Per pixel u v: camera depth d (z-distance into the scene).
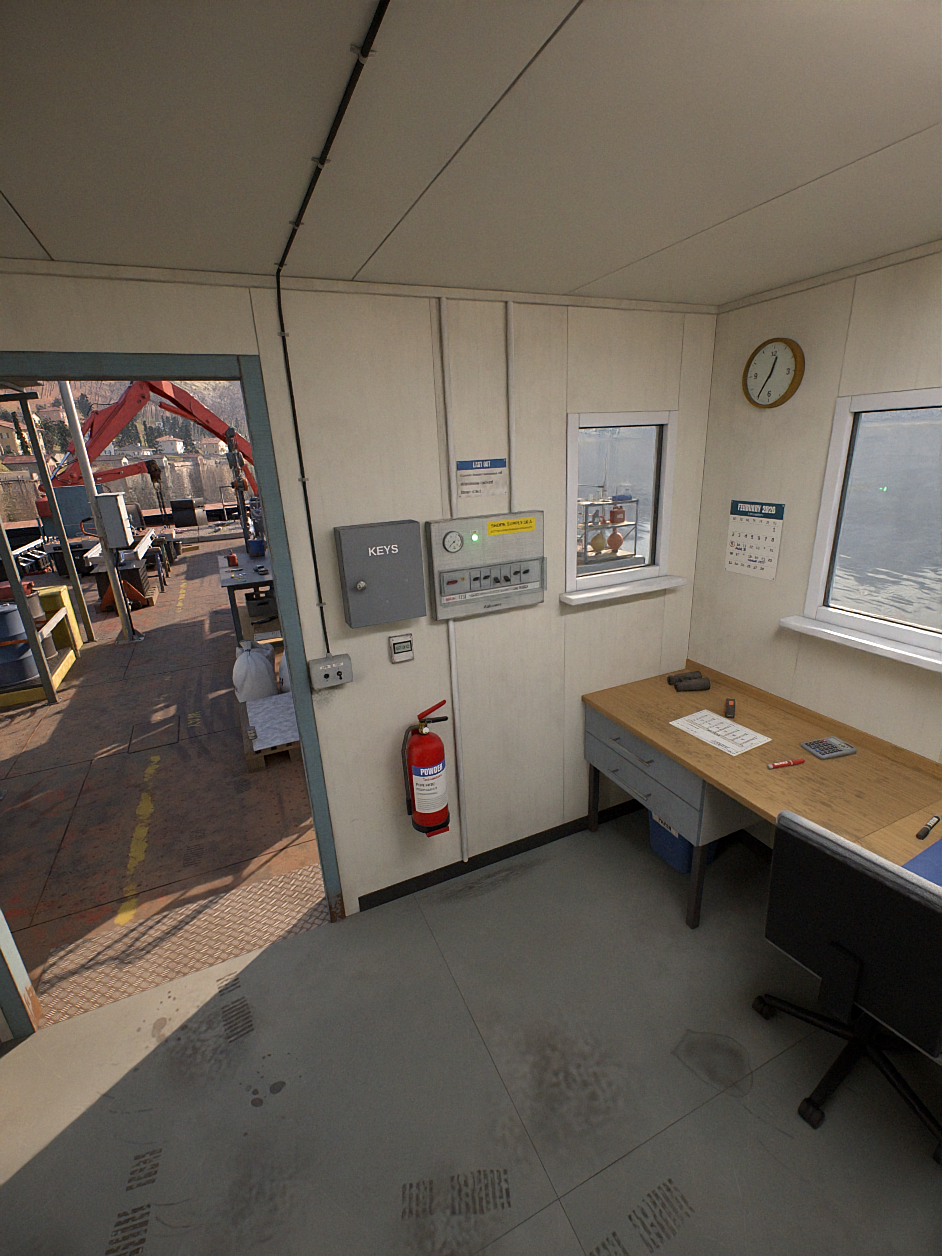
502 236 1.353
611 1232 1.345
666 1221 1.359
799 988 1.909
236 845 2.765
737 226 1.364
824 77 0.801
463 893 2.381
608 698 2.444
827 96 0.847
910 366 1.663
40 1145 1.573
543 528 2.113
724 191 1.162
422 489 1.928
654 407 2.228
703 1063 1.696
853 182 1.150
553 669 2.386
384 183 1.054
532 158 0.988
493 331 1.877
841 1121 1.538
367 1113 1.611
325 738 2.037
